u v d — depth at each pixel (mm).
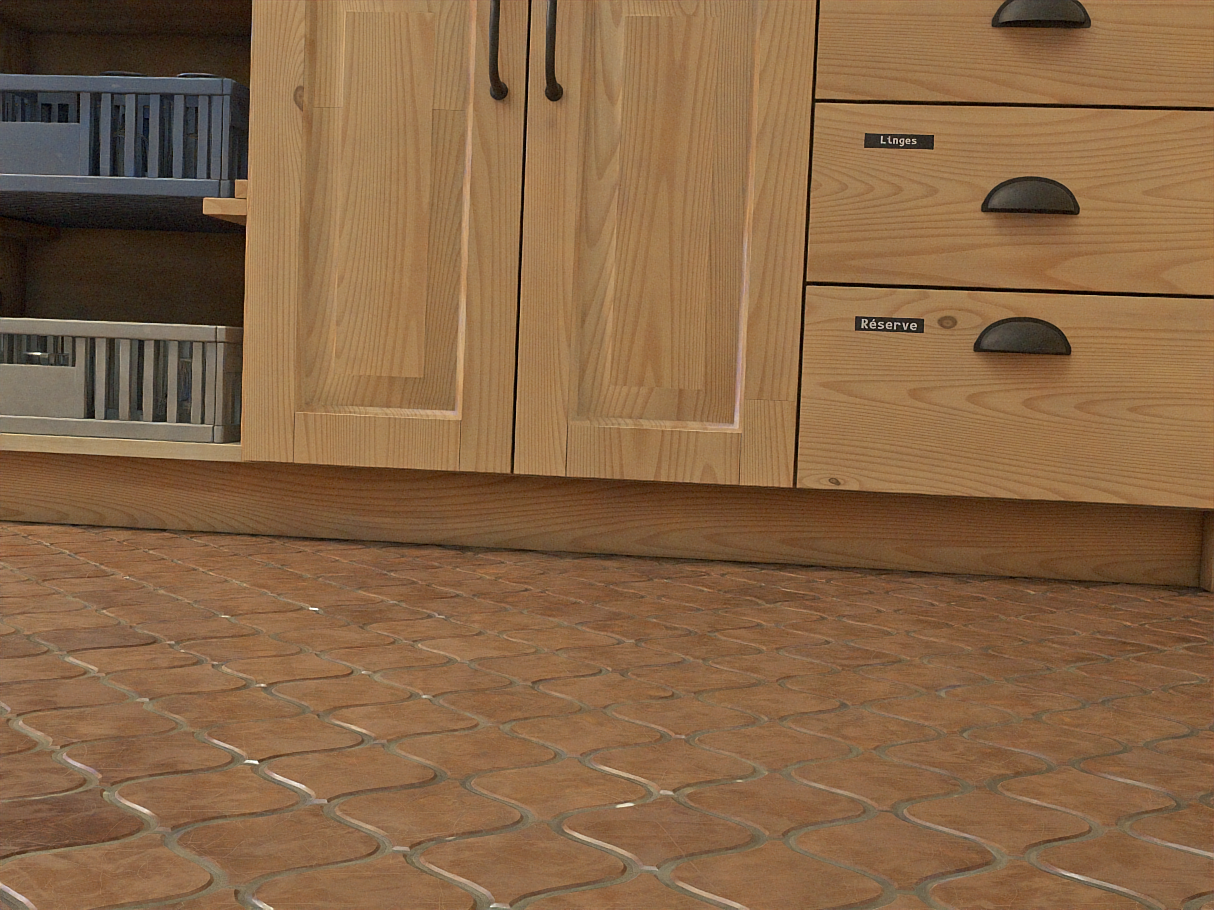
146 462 1747
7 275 2198
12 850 633
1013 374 1567
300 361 1659
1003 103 1557
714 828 703
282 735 839
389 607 1276
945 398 1577
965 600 1452
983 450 1575
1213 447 1548
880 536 1653
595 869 639
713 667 1085
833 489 1596
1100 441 1561
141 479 1749
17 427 1731
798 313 1590
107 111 1699
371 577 1442
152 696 919
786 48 1576
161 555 1541
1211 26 1525
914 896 623
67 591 1290
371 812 705
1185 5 1527
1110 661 1173
